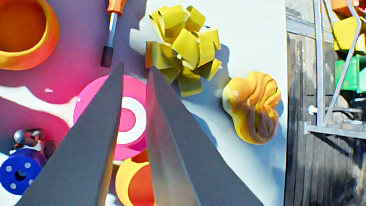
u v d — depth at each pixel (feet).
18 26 0.815
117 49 1.048
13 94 0.843
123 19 1.058
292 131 6.053
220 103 1.346
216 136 1.336
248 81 1.321
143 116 0.738
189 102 1.242
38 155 0.707
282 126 1.628
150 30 1.125
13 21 0.794
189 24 1.140
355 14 4.905
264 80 1.352
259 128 1.300
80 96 0.716
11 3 0.738
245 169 1.456
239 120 1.302
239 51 1.411
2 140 0.823
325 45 6.878
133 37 1.083
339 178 7.620
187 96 1.235
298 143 6.210
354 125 6.022
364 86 7.494
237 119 1.310
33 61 0.736
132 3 1.076
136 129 0.727
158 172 0.178
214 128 1.328
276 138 1.598
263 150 1.535
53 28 0.745
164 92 0.179
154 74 0.197
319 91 5.939
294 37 6.043
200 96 1.276
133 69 1.087
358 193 8.720
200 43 1.065
